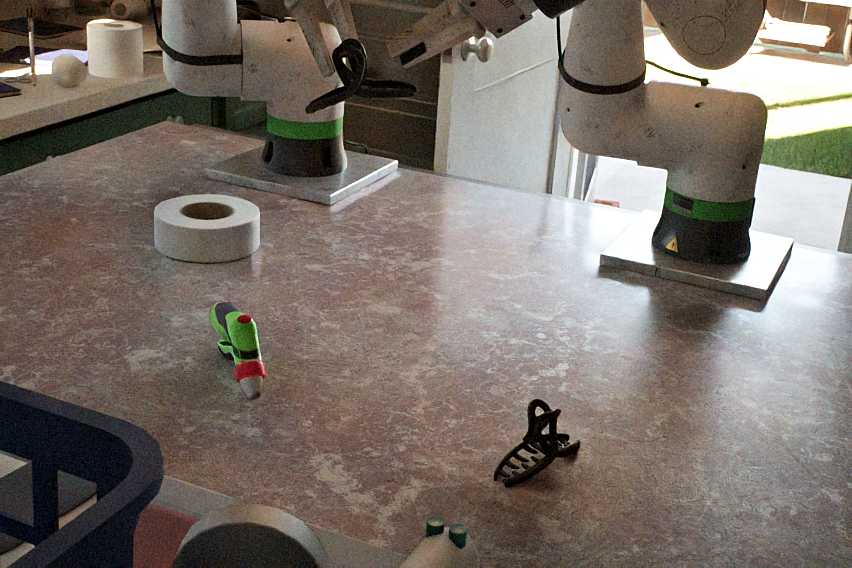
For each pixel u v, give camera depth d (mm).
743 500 1216
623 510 1184
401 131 3762
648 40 8352
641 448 1301
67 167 2082
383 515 1147
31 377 1359
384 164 2164
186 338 1480
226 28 1936
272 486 1182
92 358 1413
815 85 7256
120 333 1481
